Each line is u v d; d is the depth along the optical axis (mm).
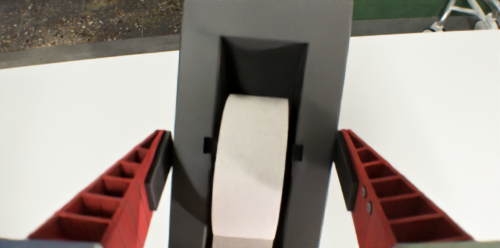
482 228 462
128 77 592
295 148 147
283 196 164
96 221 94
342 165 128
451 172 508
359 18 1743
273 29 128
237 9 127
